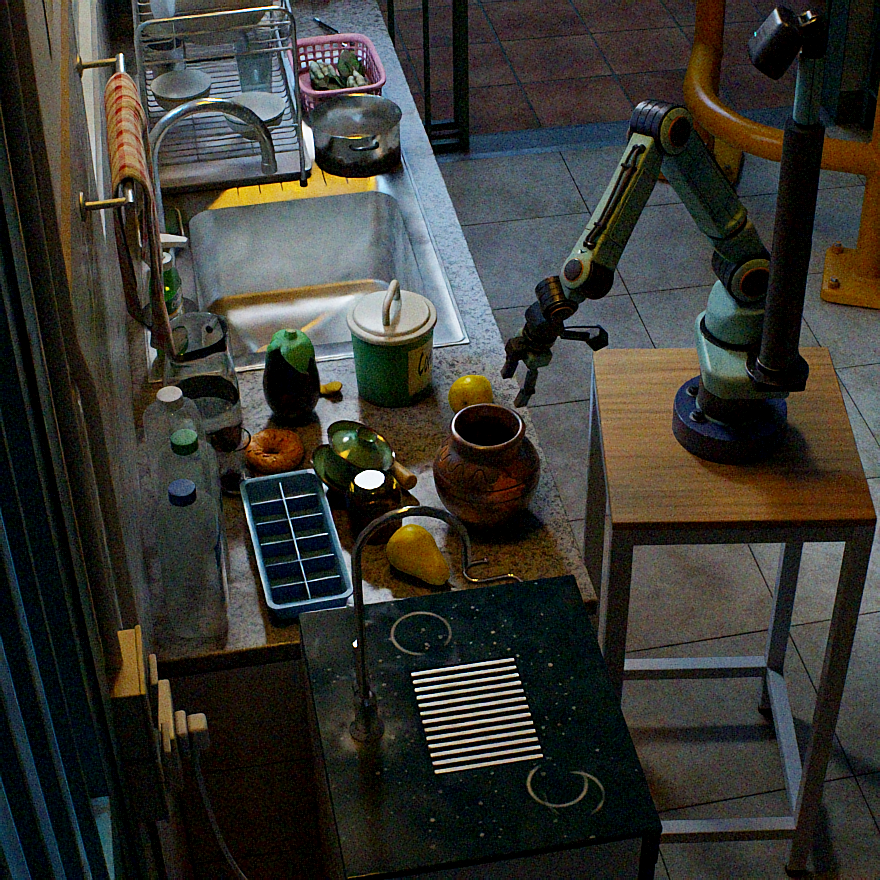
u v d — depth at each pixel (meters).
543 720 2.059
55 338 1.280
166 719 1.732
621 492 2.502
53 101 1.734
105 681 1.439
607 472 2.538
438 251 2.996
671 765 3.188
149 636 2.207
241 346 3.103
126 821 1.474
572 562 2.391
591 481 2.905
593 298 2.230
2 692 0.852
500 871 1.927
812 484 2.511
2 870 0.765
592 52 5.438
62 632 1.260
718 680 3.353
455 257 2.985
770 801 3.116
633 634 3.454
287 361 2.551
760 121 5.073
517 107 5.154
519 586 2.238
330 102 3.246
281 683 2.320
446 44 5.490
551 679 2.110
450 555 2.405
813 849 3.027
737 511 2.467
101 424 1.508
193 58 2.968
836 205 4.713
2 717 0.852
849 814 3.086
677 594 3.540
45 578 1.225
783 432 2.571
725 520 2.453
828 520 2.453
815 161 2.184
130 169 1.905
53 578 1.227
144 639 2.073
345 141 3.138
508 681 2.162
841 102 5.029
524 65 5.369
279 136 3.310
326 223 3.176
